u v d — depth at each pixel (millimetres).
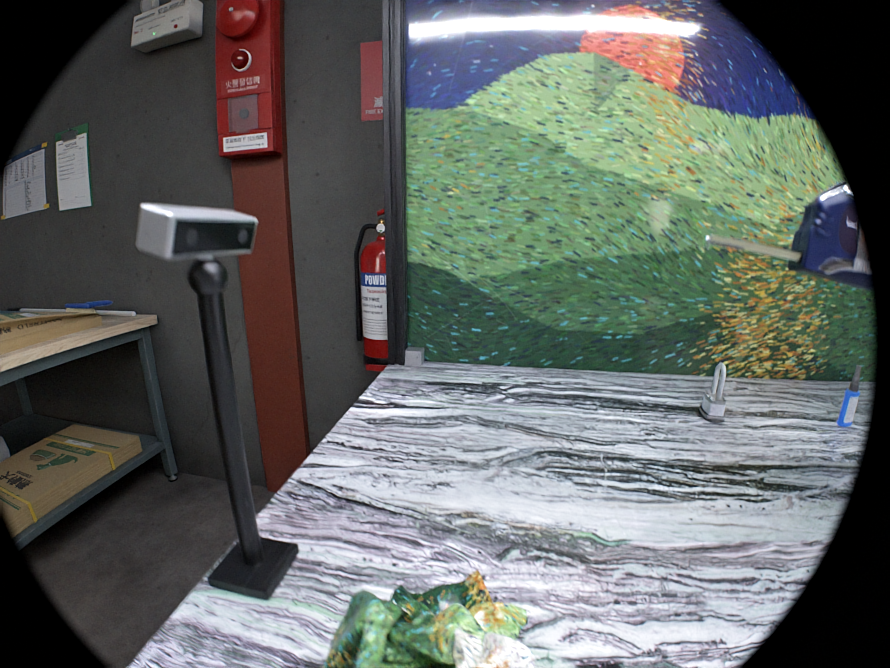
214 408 288
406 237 874
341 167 1235
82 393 1704
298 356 1410
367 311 1177
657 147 737
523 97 760
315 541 376
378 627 246
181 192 1352
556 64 732
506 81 758
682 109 709
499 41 739
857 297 717
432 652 236
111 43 1245
